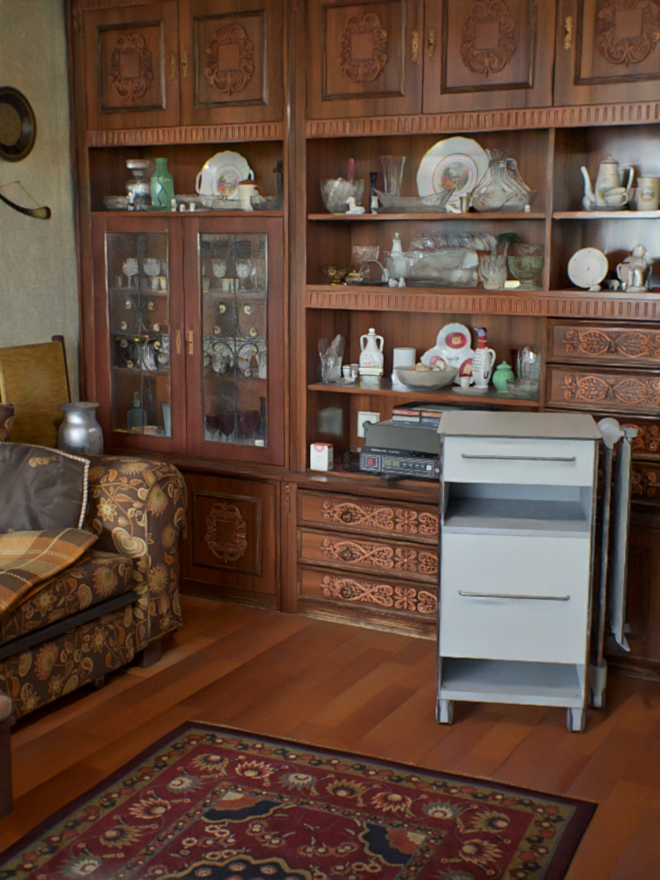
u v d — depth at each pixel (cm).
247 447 439.8
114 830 275.1
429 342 436.2
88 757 315.2
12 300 445.7
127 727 334.4
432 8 379.4
